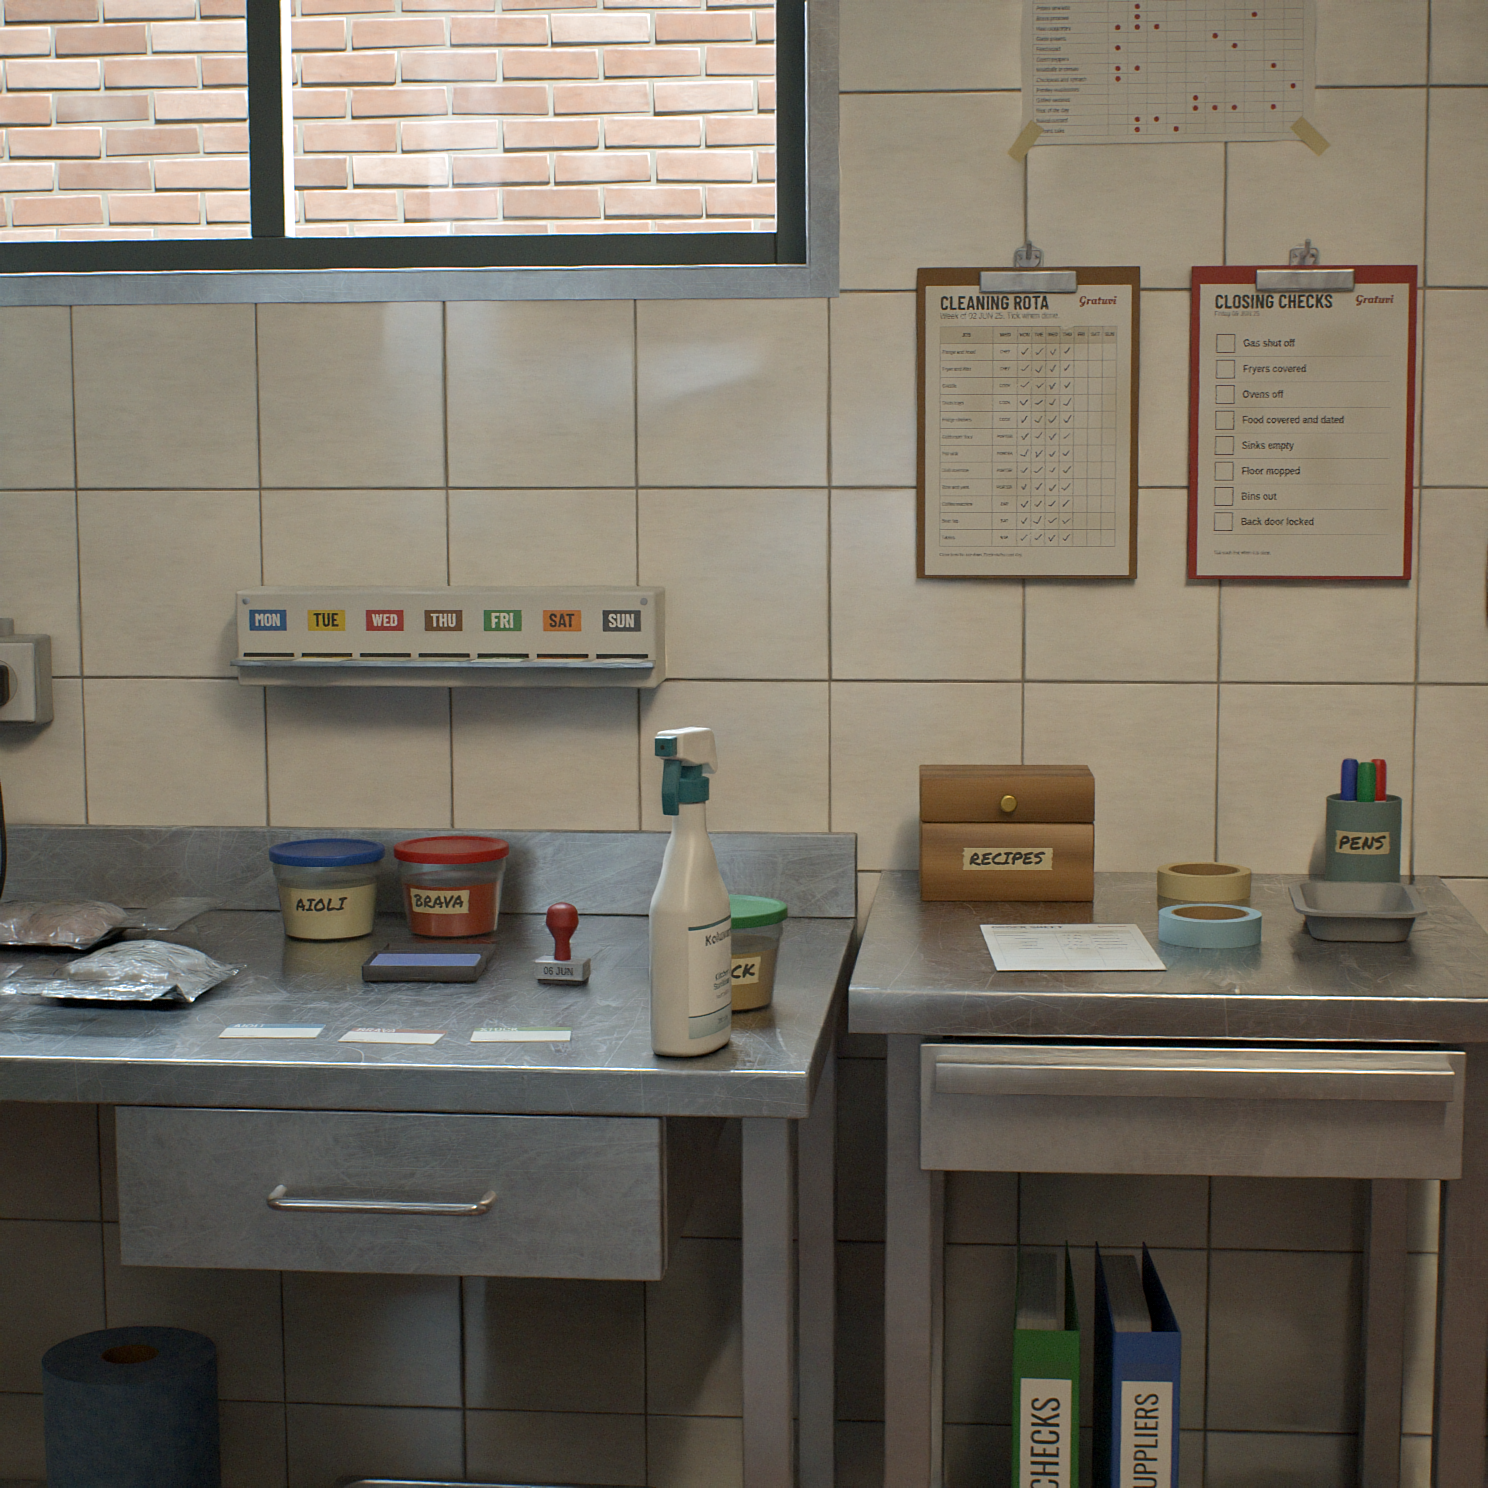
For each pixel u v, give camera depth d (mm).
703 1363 3075
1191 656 2929
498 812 3020
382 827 3035
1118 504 2900
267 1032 2452
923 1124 2407
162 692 3040
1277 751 2933
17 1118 3116
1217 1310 3012
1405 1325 2995
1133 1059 2378
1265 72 2847
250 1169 2374
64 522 3027
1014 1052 2391
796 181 2996
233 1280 3115
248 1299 3116
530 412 2964
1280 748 2932
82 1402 2873
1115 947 2557
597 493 2968
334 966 2741
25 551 3035
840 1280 3048
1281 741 2931
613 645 2900
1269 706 2928
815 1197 2967
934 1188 2952
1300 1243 2995
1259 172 2862
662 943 2346
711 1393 3078
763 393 2938
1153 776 2948
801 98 2985
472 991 2624
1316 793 2934
